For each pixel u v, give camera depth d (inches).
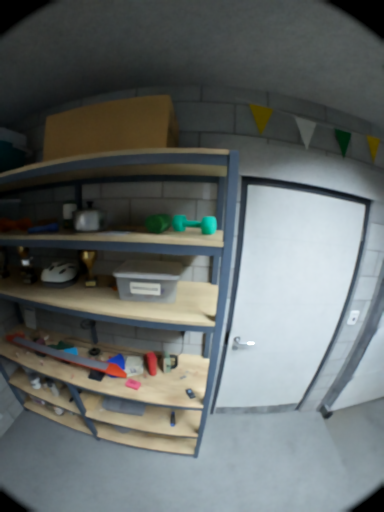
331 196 39.05
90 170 31.84
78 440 45.09
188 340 51.34
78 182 40.15
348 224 40.52
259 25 14.98
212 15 14.34
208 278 45.90
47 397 43.81
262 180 39.85
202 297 37.99
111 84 31.59
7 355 39.28
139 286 33.40
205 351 50.27
